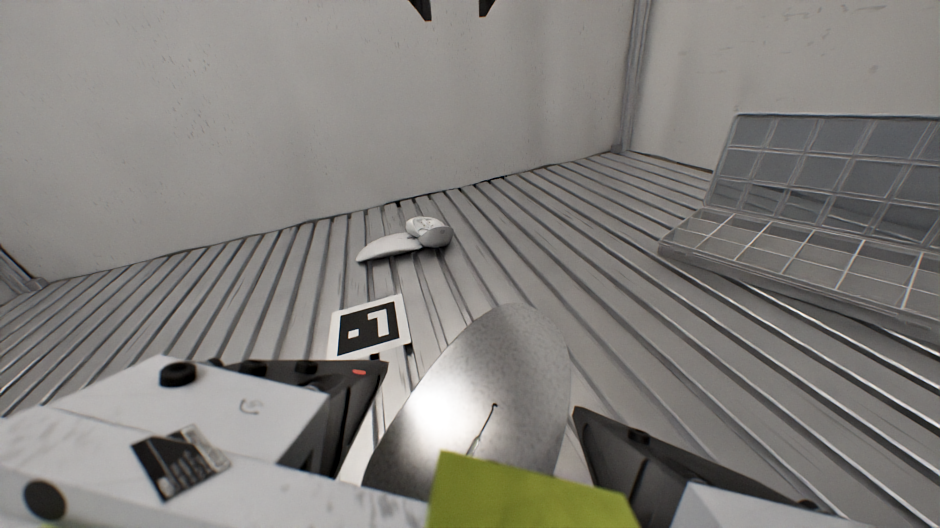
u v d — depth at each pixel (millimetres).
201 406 61
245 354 365
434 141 671
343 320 386
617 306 339
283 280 489
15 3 438
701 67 569
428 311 379
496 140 704
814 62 429
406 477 105
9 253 577
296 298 464
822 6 406
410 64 594
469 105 654
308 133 604
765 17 467
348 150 636
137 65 502
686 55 594
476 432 109
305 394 71
